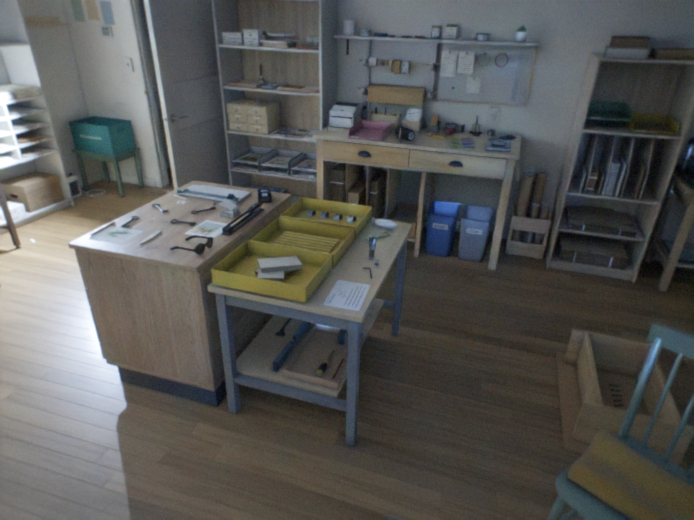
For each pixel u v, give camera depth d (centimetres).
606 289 353.5
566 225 369.1
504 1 352.4
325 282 210.2
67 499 197.7
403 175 430.6
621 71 347.6
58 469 209.9
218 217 250.1
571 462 218.7
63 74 474.4
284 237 245.1
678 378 270.7
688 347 156.5
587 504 150.3
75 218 442.5
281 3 399.0
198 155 420.3
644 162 342.9
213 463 213.1
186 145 402.6
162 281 213.7
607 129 333.1
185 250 216.3
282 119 441.8
